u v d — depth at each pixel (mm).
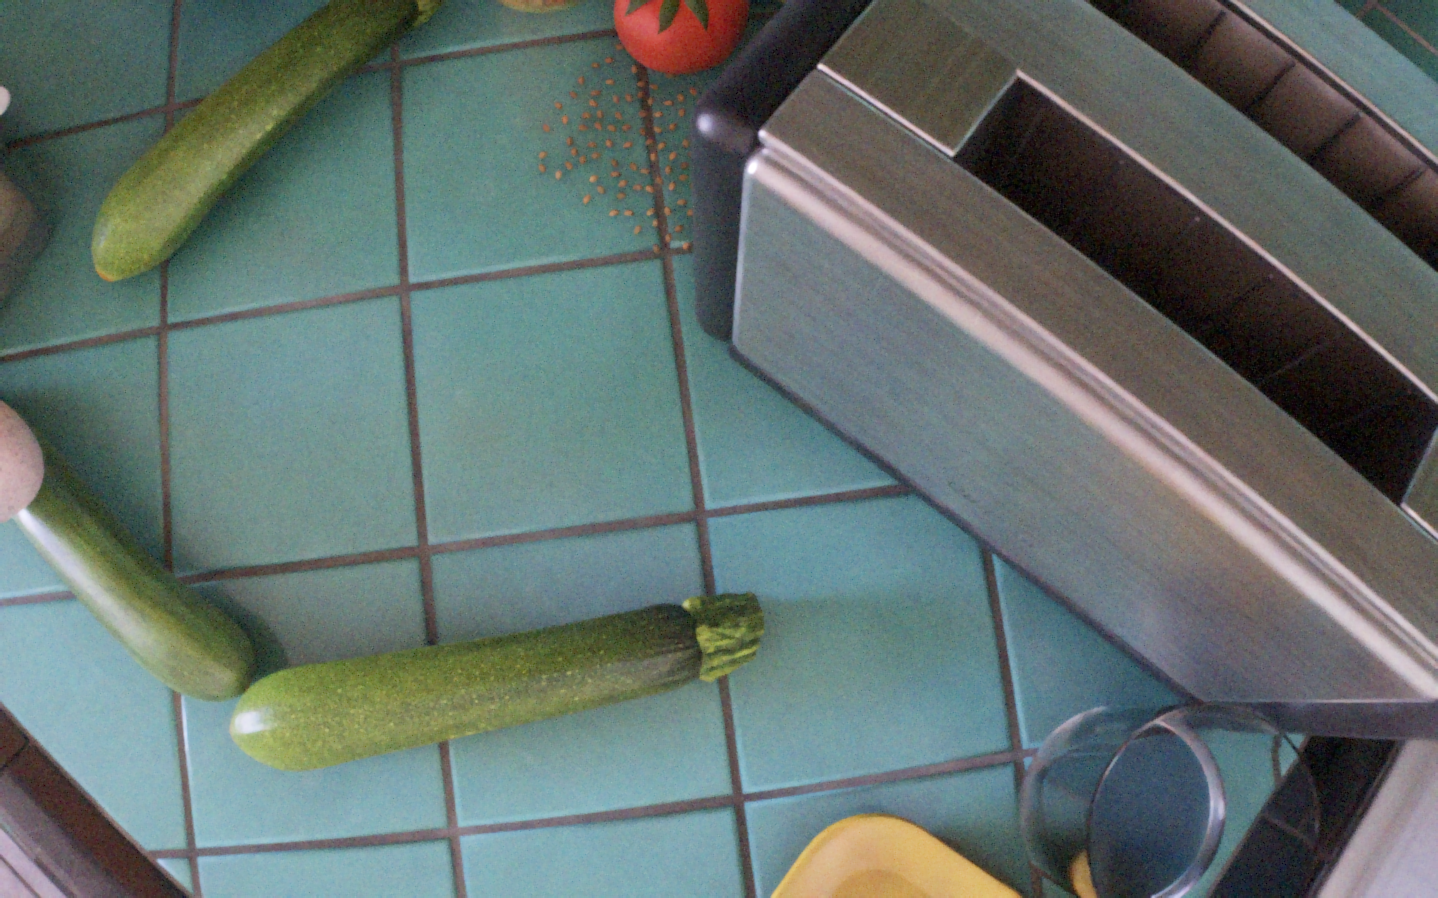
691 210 456
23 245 459
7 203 435
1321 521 248
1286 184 265
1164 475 257
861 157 265
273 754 385
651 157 461
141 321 451
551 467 439
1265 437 252
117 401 444
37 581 429
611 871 410
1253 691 339
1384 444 283
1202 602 306
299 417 443
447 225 459
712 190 297
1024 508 347
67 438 441
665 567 432
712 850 411
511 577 431
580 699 389
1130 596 347
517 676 384
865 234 266
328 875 408
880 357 320
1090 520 315
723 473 438
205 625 396
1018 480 329
